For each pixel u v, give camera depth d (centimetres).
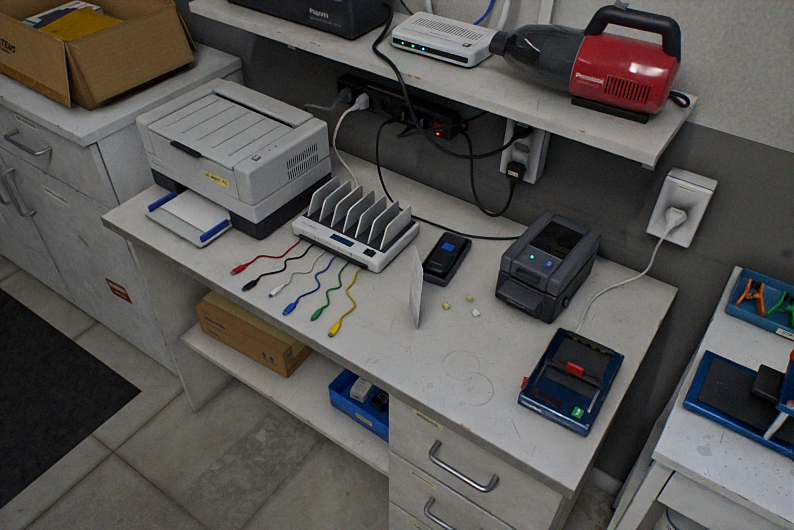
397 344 106.8
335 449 175.4
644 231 115.4
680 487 84.4
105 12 157.6
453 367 103.4
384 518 161.1
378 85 131.3
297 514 161.6
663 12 92.2
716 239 108.0
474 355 105.3
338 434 142.9
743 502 77.4
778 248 102.6
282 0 109.1
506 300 113.1
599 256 123.8
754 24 86.4
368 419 140.2
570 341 104.3
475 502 109.7
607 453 158.8
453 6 111.6
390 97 127.8
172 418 182.1
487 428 95.0
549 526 99.7
